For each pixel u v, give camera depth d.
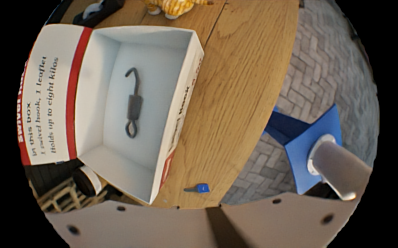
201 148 0.228
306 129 0.269
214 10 0.181
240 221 0.050
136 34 0.152
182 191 0.251
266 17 0.169
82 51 0.133
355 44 0.545
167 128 0.144
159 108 0.222
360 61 0.601
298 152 0.279
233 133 0.216
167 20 0.195
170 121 0.146
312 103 0.966
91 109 0.199
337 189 0.135
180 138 0.230
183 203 0.258
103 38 0.161
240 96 0.204
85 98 0.176
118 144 0.250
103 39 0.162
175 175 0.246
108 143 0.255
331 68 0.839
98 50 0.164
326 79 0.886
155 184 0.162
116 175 0.192
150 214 0.063
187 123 0.224
